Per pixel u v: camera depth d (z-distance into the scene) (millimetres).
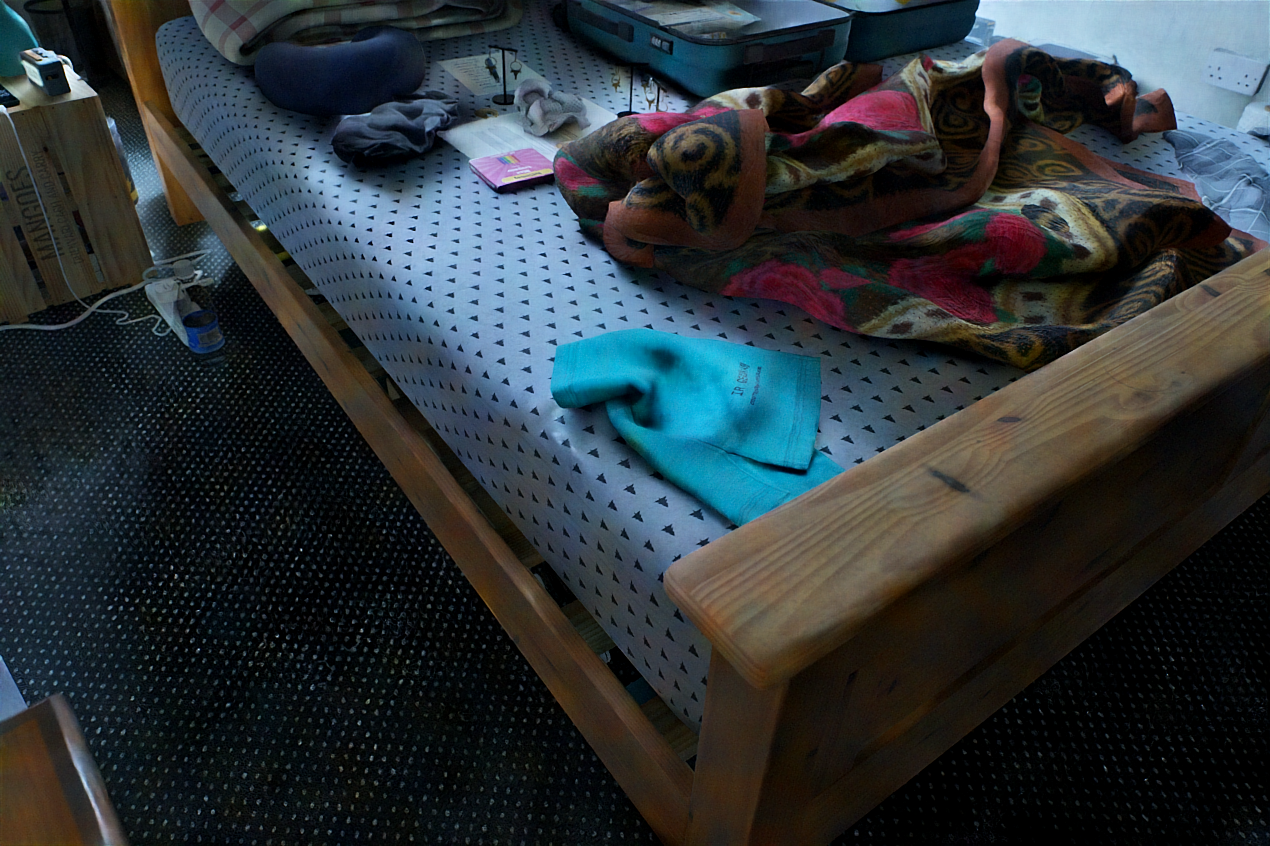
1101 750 1162
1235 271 911
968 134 1402
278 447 1576
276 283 1446
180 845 1030
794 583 570
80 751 377
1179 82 2535
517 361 970
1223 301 863
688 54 1553
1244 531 1484
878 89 1355
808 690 588
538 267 1132
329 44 1763
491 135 1462
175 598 1310
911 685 773
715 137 1034
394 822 1061
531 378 947
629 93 1637
